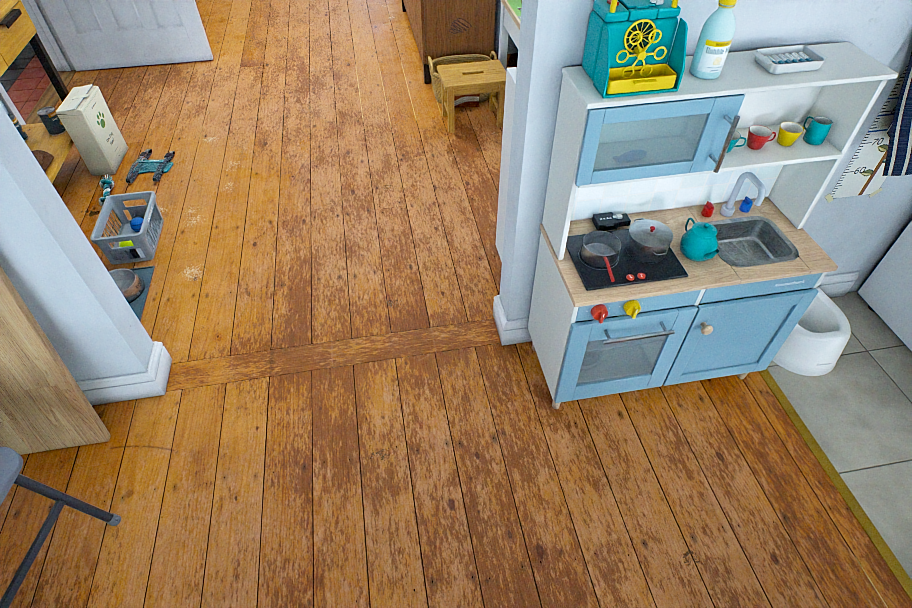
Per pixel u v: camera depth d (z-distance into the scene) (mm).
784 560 1525
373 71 3520
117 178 2761
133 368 1800
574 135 1281
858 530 1577
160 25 3447
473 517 1611
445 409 1856
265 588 1488
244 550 1555
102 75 3514
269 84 3414
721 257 1520
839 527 1583
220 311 2159
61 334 1641
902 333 1979
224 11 4210
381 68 3546
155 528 1597
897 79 1502
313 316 2137
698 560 1527
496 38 3316
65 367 1601
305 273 2297
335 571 1515
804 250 1540
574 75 1262
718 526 1588
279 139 2990
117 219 2544
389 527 1594
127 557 1544
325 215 2551
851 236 1950
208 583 1497
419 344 2041
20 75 3523
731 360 1771
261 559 1538
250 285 2253
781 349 1940
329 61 3621
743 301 1542
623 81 1170
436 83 3142
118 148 2833
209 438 1790
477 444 1768
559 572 1509
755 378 1928
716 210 1662
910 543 1552
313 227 2494
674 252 1539
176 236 2460
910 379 1920
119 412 1858
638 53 1167
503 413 1843
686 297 1501
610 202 1608
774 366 1962
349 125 3082
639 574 1504
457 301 2184
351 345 2041
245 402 1880
